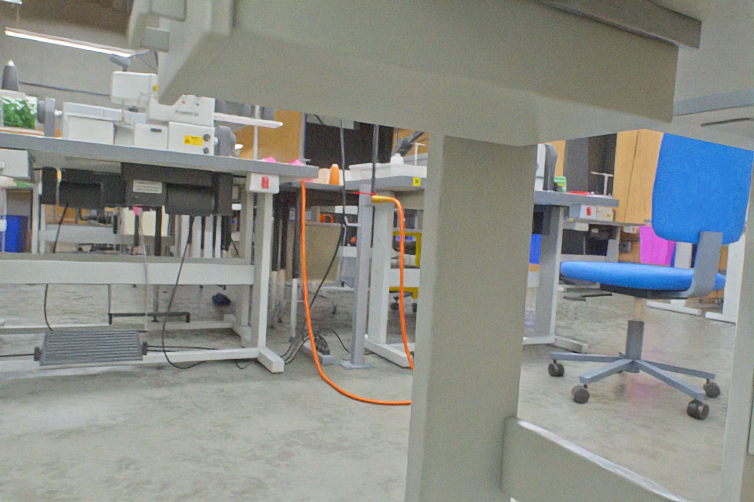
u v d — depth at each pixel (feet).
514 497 1.881
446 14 0.971
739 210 6.075
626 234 20.972
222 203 6.586
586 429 5.391
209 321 8.819
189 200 6.542
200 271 7.154
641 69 1.213
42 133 44.720
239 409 5.354
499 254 1.869
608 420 5.699
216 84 1.155
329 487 3.892
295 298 8.414
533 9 1.060
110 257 7.636
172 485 3.783
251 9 0.815
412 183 6.936
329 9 0.871
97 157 5.610
